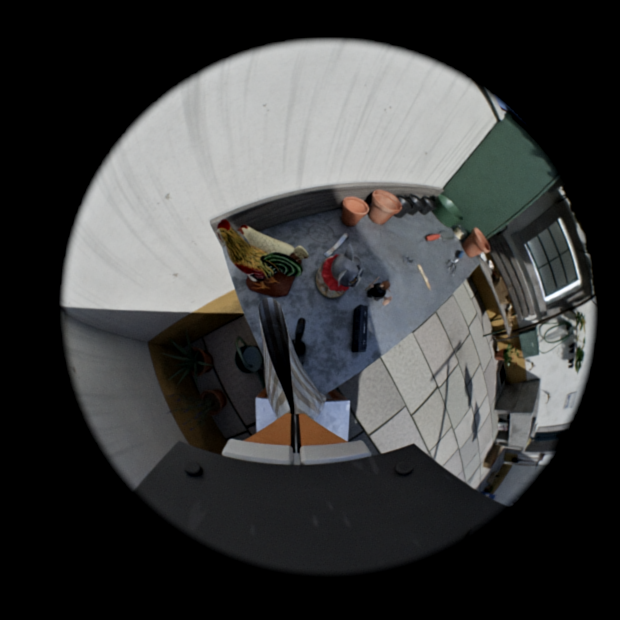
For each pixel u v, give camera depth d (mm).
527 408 774
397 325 526
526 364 1204
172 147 108
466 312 1726
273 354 247
